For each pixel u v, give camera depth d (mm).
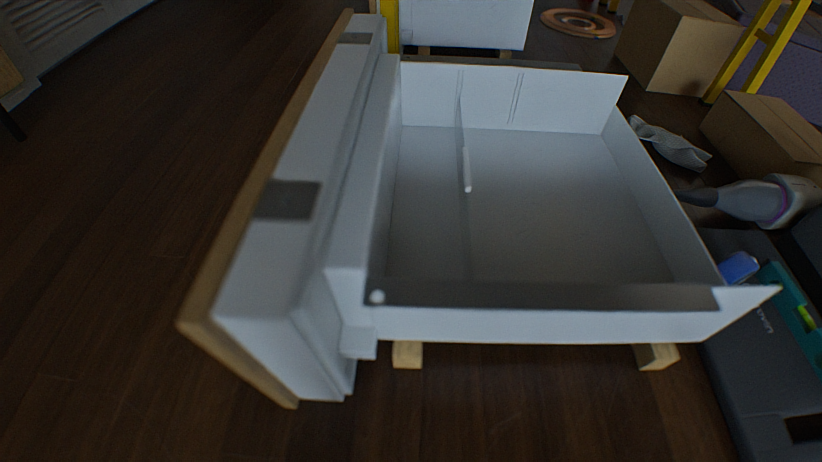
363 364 473
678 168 789
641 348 474
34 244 575
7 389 406
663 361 447
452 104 719
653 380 465
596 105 706
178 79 996
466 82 680
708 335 433
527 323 401
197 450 389
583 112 721
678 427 423
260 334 264
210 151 766
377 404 439
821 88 929
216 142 789
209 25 1303
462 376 467
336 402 438
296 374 346
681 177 768
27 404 397
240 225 289
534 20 1424
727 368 448
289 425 417
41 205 641
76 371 435
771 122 731
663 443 410
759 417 402
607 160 703
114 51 1154
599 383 463
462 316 389
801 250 579
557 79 667
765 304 517
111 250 576
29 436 372
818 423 415
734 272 494
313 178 340
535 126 753
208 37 1217
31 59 980
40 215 623
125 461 371
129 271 550
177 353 466
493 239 558
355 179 404
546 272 518
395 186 634
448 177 653
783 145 668
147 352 464
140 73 1028
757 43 950
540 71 656
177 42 1191
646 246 555
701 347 483
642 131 813
